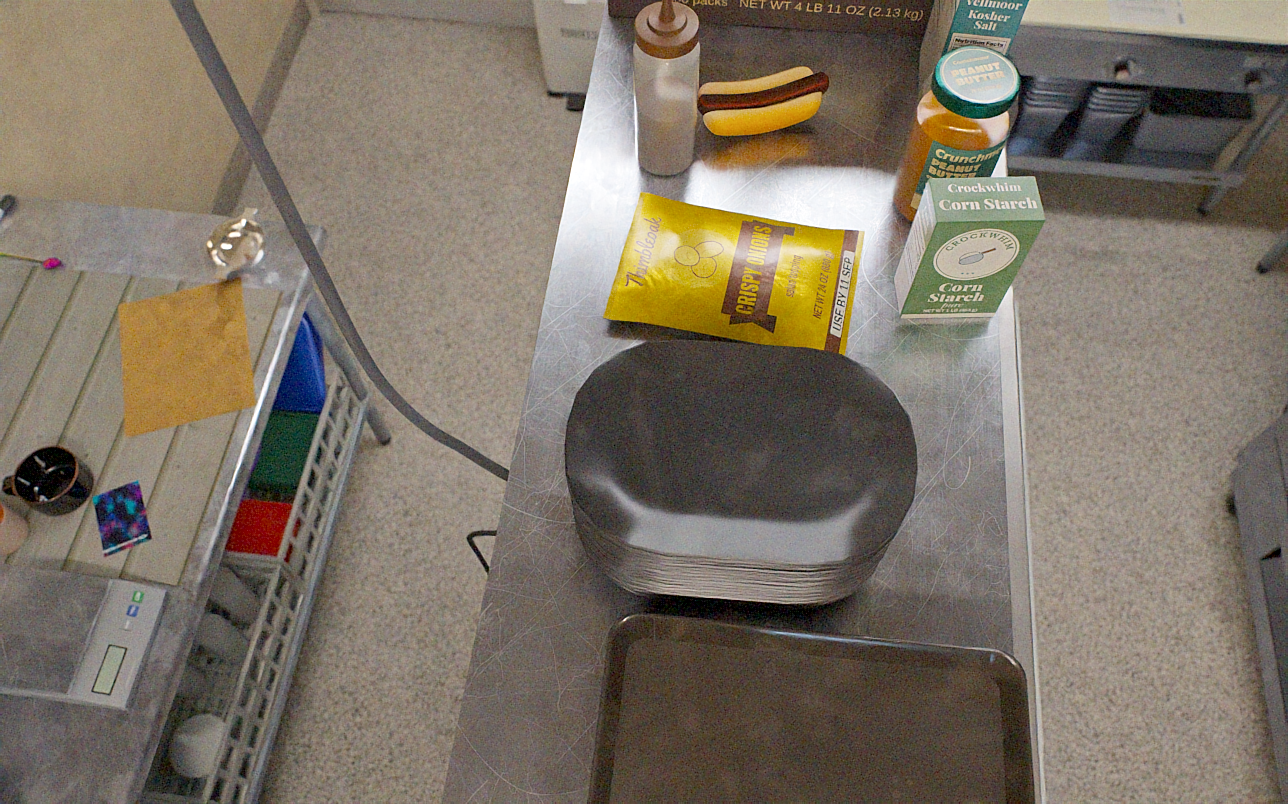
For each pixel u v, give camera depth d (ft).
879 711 2.576
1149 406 9.396
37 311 6.495
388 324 9.939
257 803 7.869
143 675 5.390
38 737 5.246
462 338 9.851
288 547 7.429
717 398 2.697
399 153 10.973
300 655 8.411
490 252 10.333
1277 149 10.826
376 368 3.206
